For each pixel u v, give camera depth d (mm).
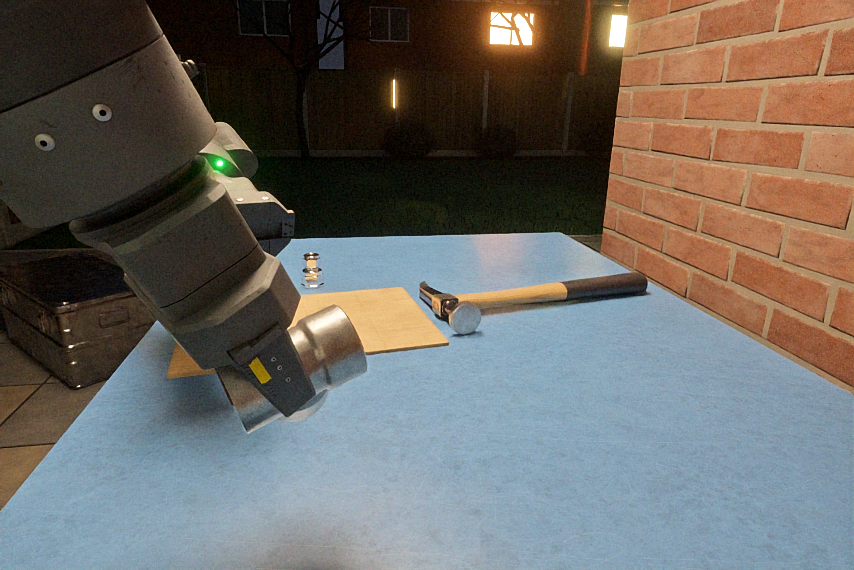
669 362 592
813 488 397
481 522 360
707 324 699
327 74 11653
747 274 1024
